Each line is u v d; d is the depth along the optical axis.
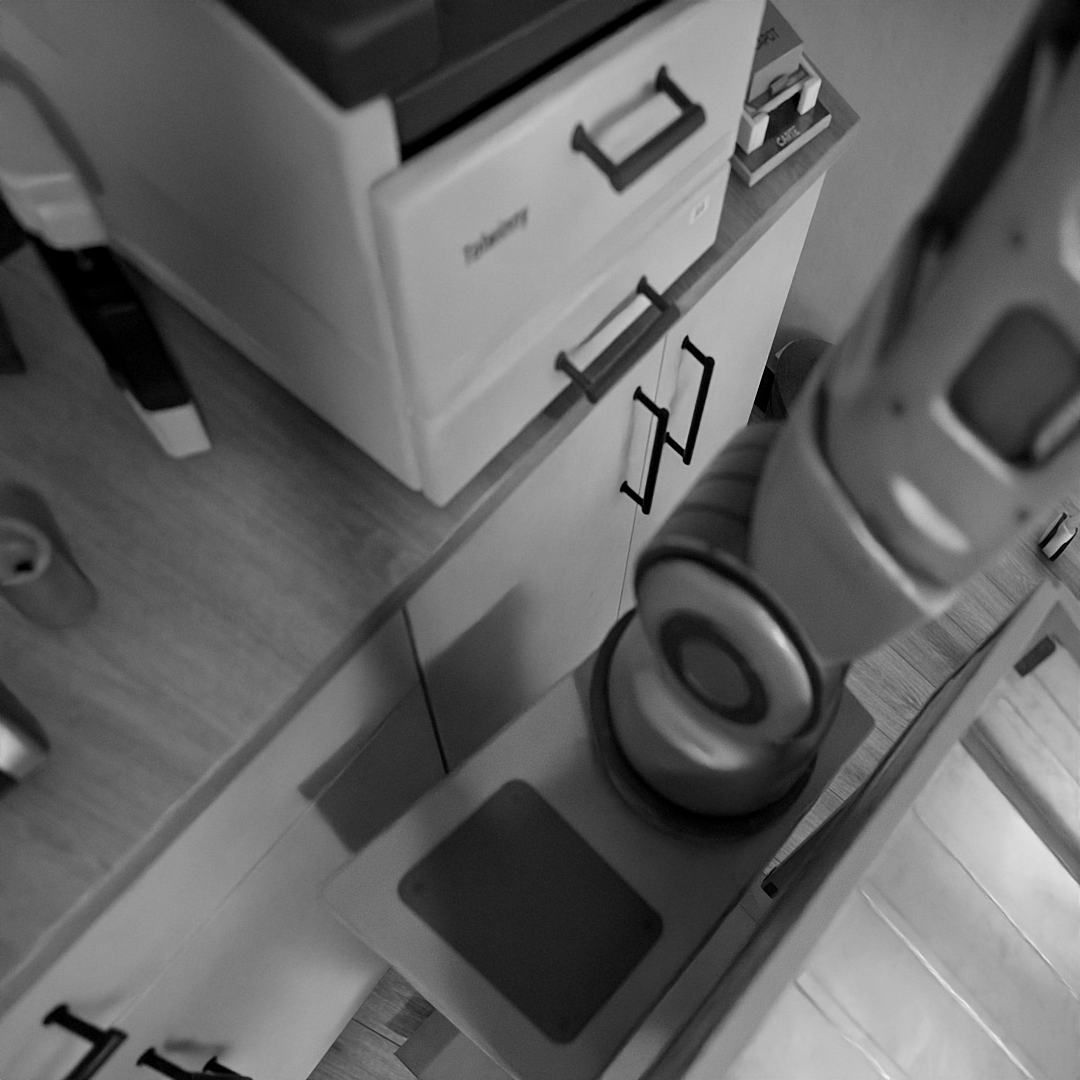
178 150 0.354
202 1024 0.605
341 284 0.373
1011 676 0.566
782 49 0.697
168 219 0.394
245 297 0.414
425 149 0.453
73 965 0.421
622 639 0.488
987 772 0.630
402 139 0.331
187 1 0.293
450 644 0.643
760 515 0.311
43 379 0.412
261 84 0.306
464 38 0.341
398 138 0.331
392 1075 1.050
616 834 0.527
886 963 0.541
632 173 0.422
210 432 0.445
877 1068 0.516
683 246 0.609
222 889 0.522
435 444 0.447
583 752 0.529
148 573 0.415
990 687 0.443
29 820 0.368
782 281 0.956
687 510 0.358
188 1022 0.581
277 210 0.355
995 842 0.619
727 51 0.508
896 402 0.240
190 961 0.535
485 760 0.496
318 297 0.387
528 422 0.536
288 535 0.453
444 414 0.443
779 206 0.737
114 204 0.404
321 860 0.642
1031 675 0.551
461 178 0.352
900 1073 0.522
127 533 0.414
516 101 0.372
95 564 0.404
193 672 0.414
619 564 0.977
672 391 0.805
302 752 0.520
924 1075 0.534
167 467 0.431
